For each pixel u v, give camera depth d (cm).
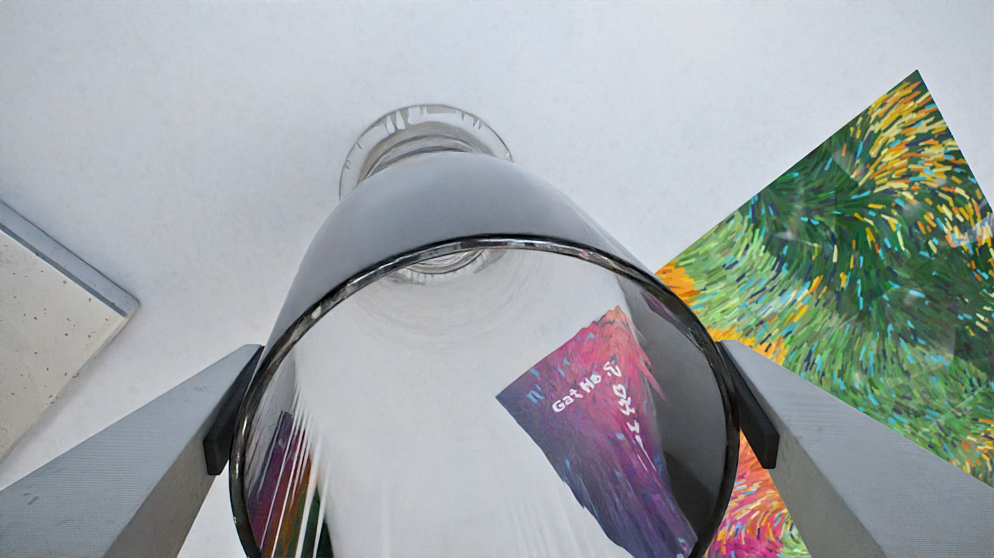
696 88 29.7
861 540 9.0
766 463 11.6
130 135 27.4
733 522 36.9
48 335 27.8
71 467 10.2
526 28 28.1
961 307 34.6
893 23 29.9
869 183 32.0
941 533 8.8
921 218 32.9
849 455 10.4
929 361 35.4
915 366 35.3
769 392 12.3
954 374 35.8
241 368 13.3
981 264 34.0
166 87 27.1
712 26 29.0
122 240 28.6
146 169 27.9
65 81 26.6
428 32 27.7
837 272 33.2
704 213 31.5
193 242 29.0
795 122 30.7
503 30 28.0
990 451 37.6
